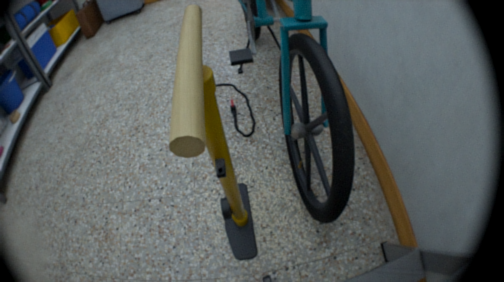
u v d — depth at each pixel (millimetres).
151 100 1142
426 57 419
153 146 965
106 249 704
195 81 213
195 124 182
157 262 675
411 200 562
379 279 394
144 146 970
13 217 786
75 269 649
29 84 1375
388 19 529
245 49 900
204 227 740
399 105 587
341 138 376
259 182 816
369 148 799
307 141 597
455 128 361
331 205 442
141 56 1431
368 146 805
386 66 612
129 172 899
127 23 1880
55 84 1471
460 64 308
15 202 844
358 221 680
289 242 679
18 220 776
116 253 695
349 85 907
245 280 622
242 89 1106
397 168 638
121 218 779
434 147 447
